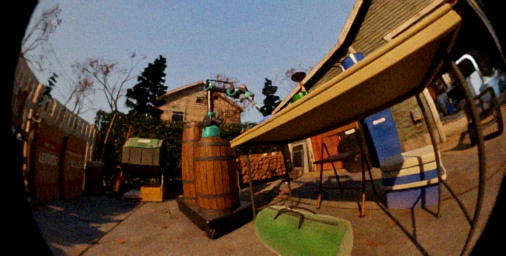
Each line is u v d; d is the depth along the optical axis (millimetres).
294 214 460
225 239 540
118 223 355
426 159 273
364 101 410
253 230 653
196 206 799
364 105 461
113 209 491
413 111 1042
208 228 552
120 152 1449
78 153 450
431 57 128
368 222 398
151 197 1074
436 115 708
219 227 584
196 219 624
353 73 230
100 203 455
